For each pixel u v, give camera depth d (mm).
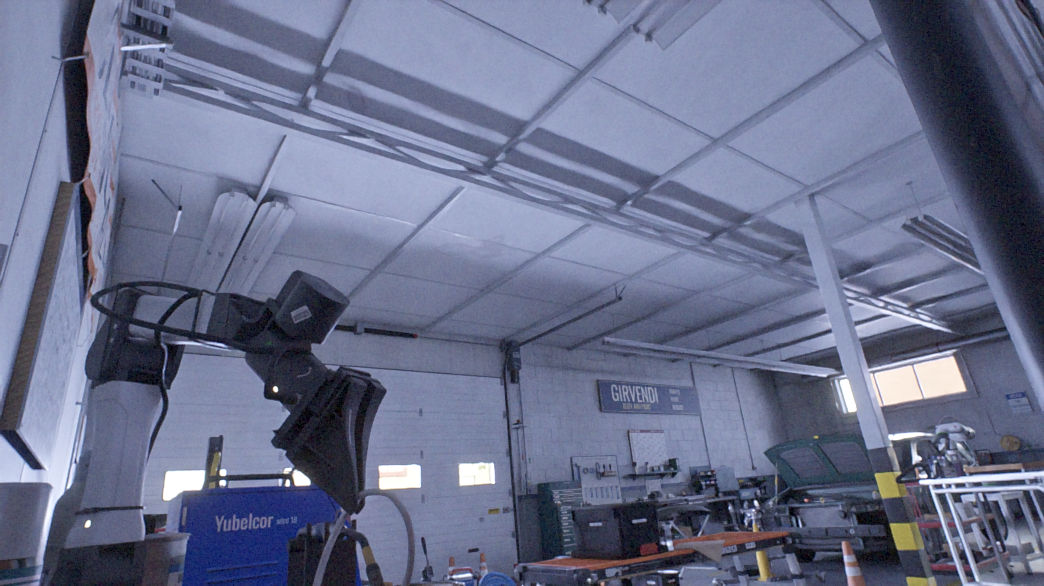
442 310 7817
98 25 1532
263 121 3497
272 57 3348
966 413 10854
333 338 7676
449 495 7838
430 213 5272
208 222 5071
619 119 4193
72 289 2124
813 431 13180
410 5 3091
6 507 385
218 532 1677
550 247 6165
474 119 4054
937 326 10135
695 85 3906
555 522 8296
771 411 13633
